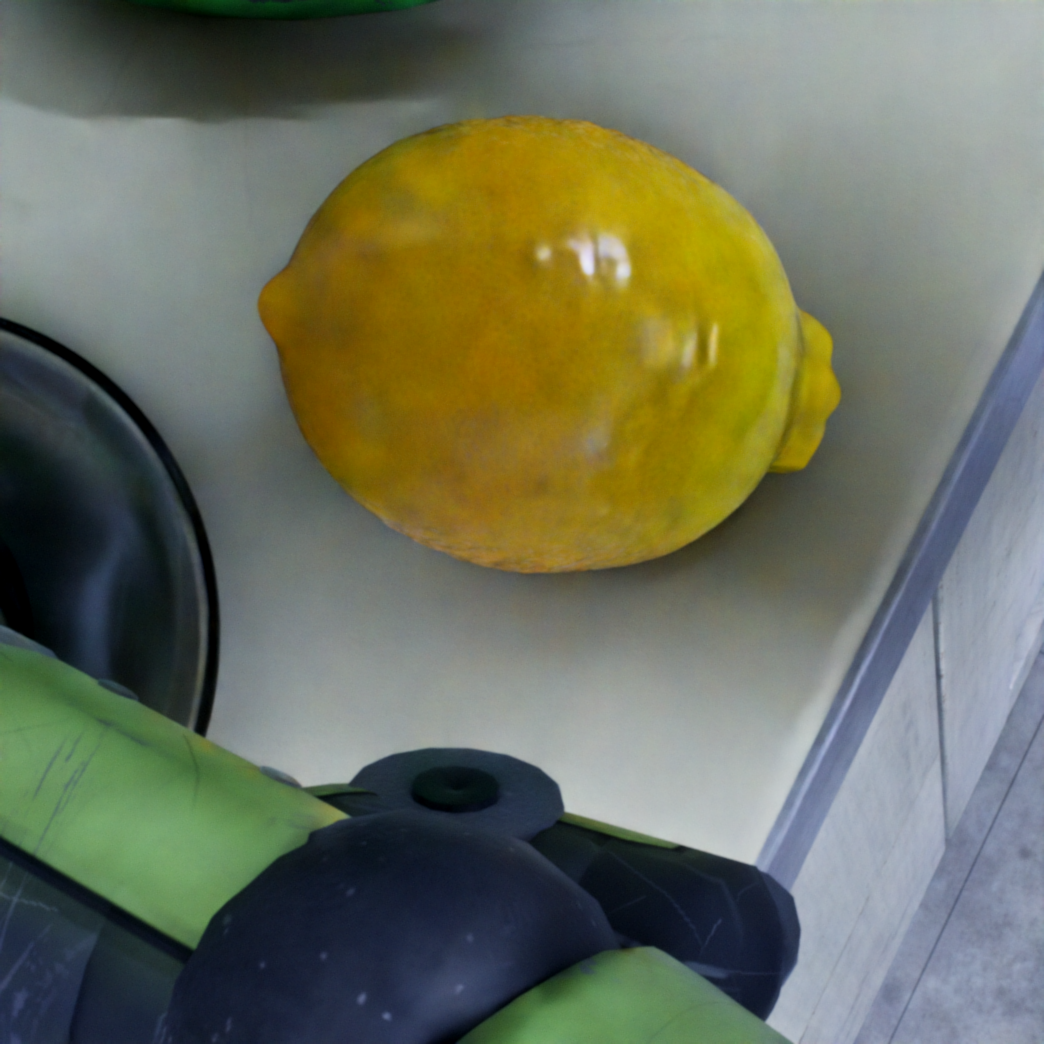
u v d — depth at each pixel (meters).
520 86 0.333
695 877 0.133
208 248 0.335
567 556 0.278
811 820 0.324
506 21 0.335
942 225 0.318
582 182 0.262
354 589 0.319
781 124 0.325
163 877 0.092
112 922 0.091
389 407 0.260
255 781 0.097
